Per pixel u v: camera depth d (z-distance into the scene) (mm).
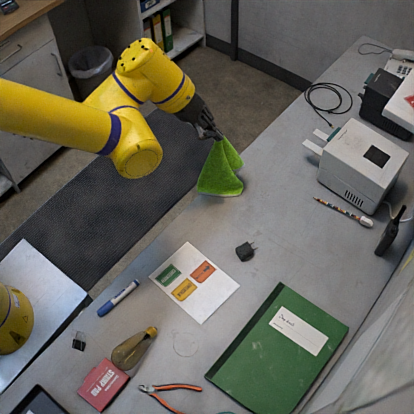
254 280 1105
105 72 2355
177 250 1158
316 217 1200
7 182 2143
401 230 1166
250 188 1261
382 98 1280
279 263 1129
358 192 1156
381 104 1300
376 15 1837
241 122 2446
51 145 2212
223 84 2631
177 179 2233
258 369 961
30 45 1730
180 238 1180
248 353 983
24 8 1644
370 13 1853
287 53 2434
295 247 1152
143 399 948
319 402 700
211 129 1073
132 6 2166
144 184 2223
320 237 1165
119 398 949
